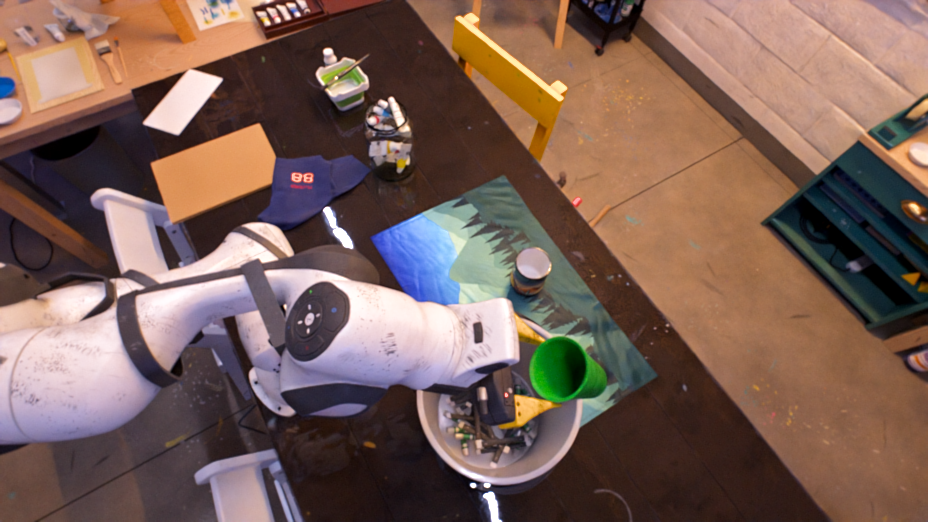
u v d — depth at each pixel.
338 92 1.288
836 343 1.915
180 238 1.433
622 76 2.544
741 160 2.318
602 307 1.131
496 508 0.935
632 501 0.949
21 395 0.406
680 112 2.444
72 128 1.453
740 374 1.845
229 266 0.707
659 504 0.949
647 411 1.028
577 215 1.245
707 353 1.878
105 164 1.897
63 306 0.584
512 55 2.586
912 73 1.681
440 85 1.434
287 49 1.479
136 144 2.232
